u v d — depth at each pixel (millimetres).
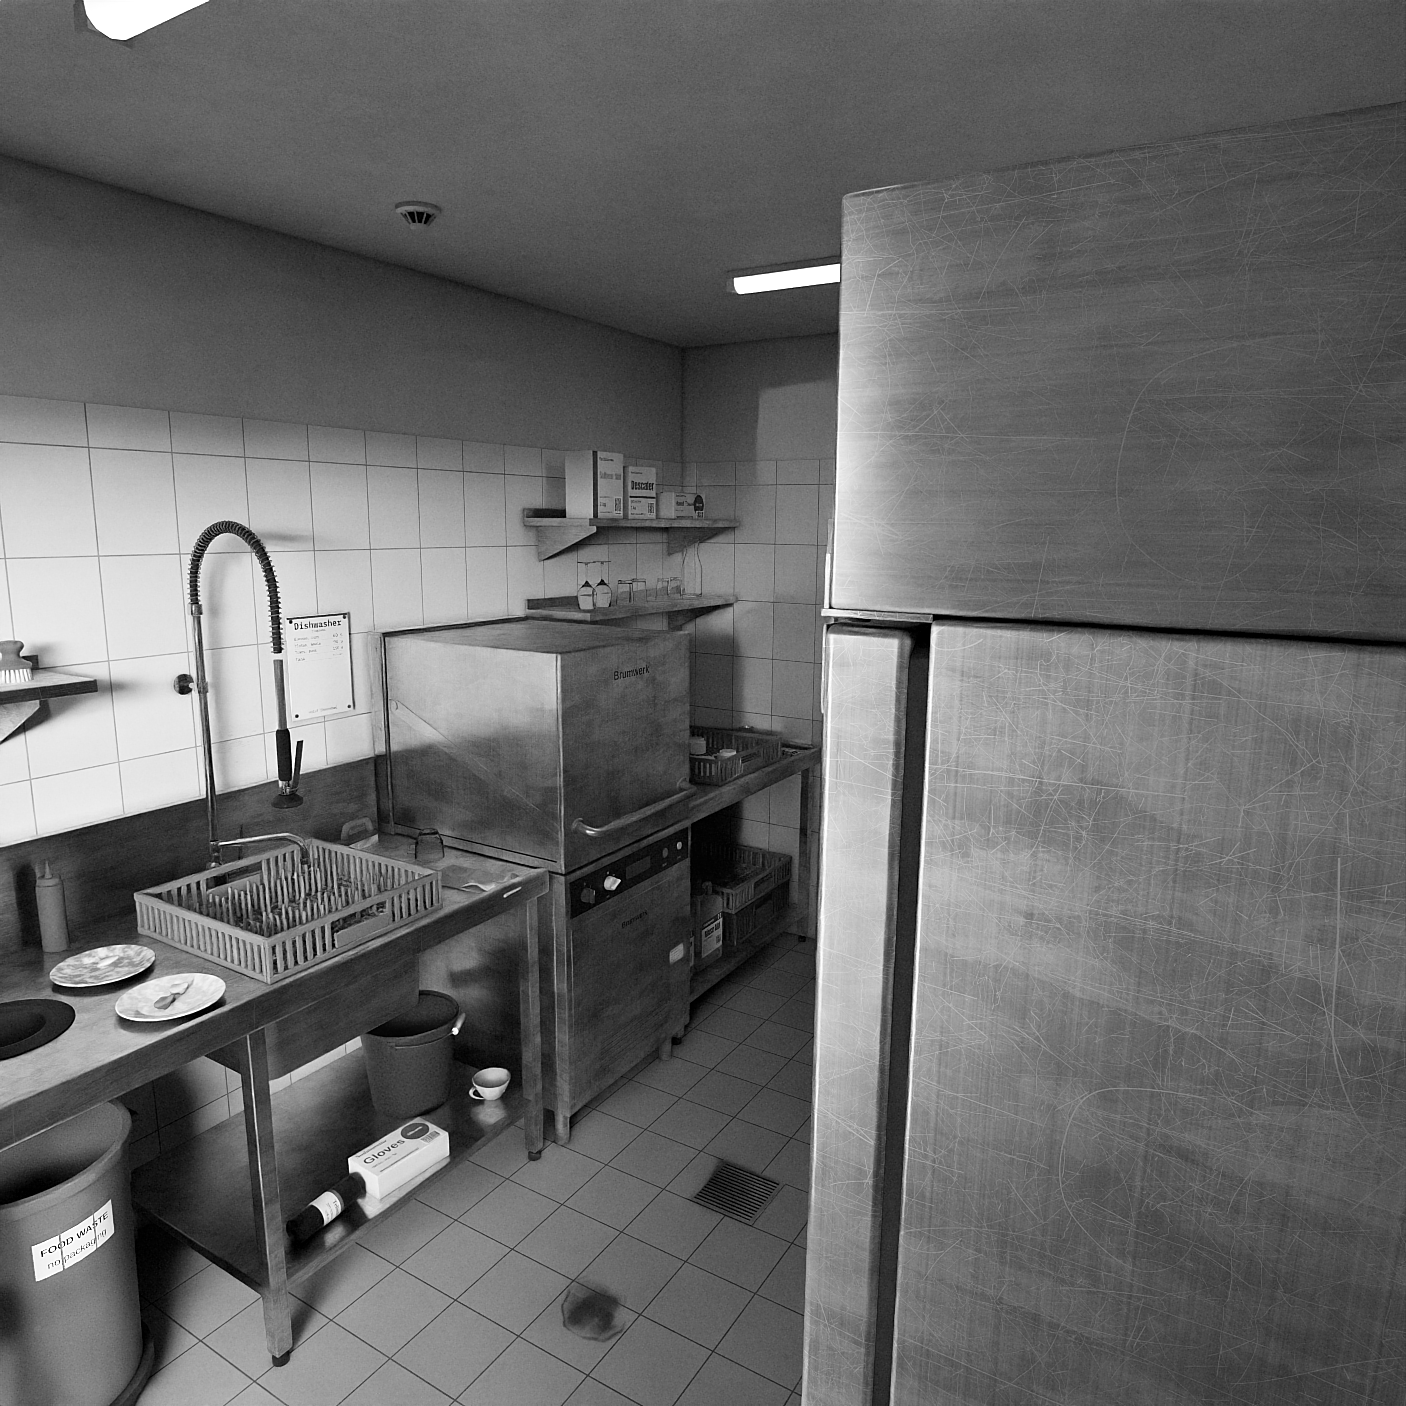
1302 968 487
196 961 2149
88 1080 1669
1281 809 482
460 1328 2232
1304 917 484
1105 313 491
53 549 2197
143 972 2093
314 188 2253
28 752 2193
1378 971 470
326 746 2891
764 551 4230
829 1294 672
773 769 3839
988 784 558
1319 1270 503
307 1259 2170
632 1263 2440
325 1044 2263
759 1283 2378
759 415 4156
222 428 2514
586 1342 2198
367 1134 2625
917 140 1948
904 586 567
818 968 640
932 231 529
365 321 2866
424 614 3167
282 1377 2092
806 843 4263
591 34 1533
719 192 2272
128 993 1961
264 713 2703
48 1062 1737
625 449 4016
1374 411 439
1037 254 503
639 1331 2230
